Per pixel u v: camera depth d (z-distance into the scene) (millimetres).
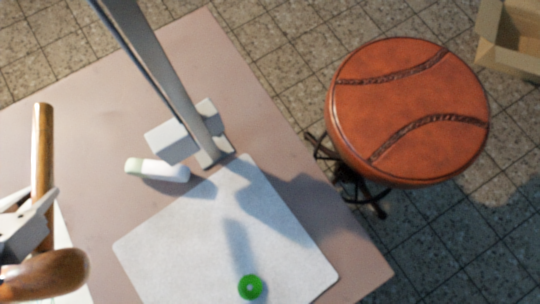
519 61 1605
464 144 803
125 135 724
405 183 787
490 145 1694
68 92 754
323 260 647
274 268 642
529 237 1564
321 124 1728
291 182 694
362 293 633
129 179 697
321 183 694
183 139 526
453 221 1586
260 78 1805
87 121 734
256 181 691
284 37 1878
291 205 681
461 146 801
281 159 709
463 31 1889
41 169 454
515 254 1543
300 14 1923
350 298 630
